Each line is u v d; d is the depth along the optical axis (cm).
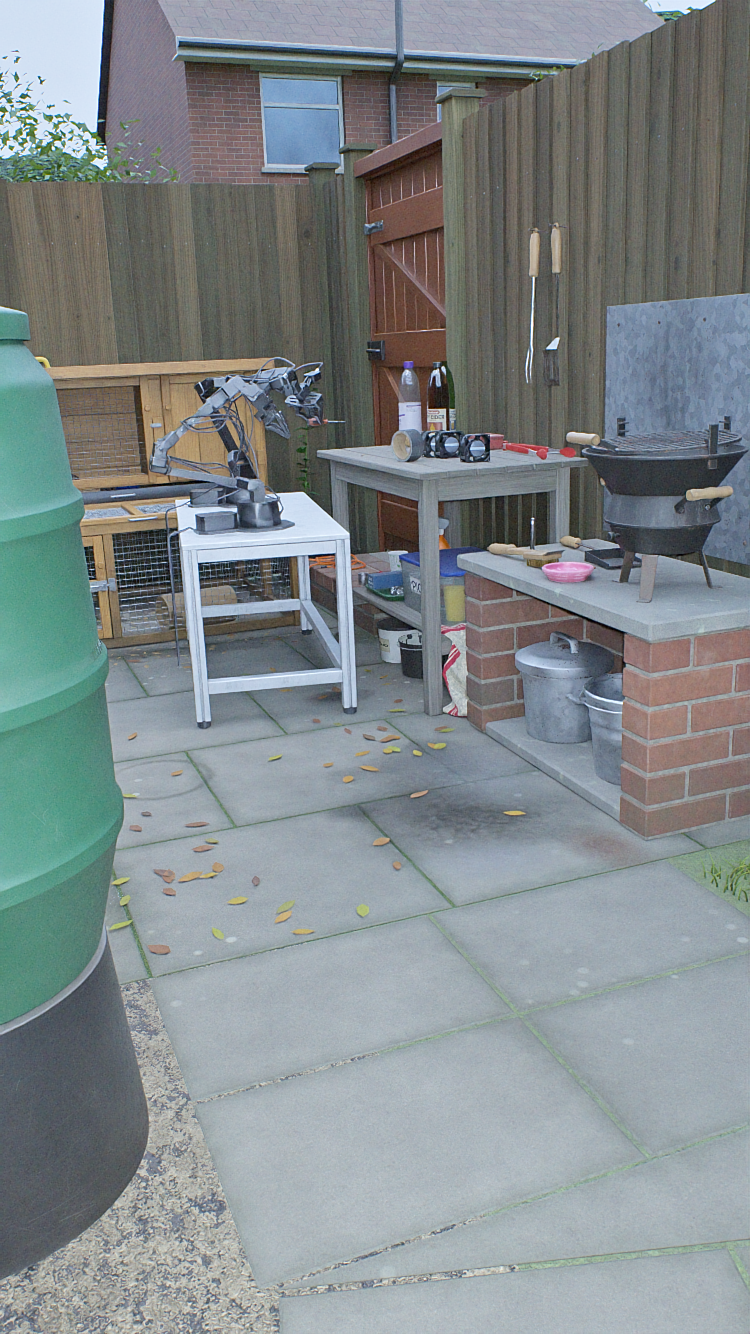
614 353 303.4
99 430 489.1
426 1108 159.8
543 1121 156.2
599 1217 138.7
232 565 537.3
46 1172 134.4
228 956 202.4
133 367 435.2
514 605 305.7
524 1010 182.6
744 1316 123.9
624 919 209.7
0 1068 129.4
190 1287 131.0
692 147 266.3
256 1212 141.8
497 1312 125.7
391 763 293.2
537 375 350.0
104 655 137.8
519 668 292.1
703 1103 158.5
